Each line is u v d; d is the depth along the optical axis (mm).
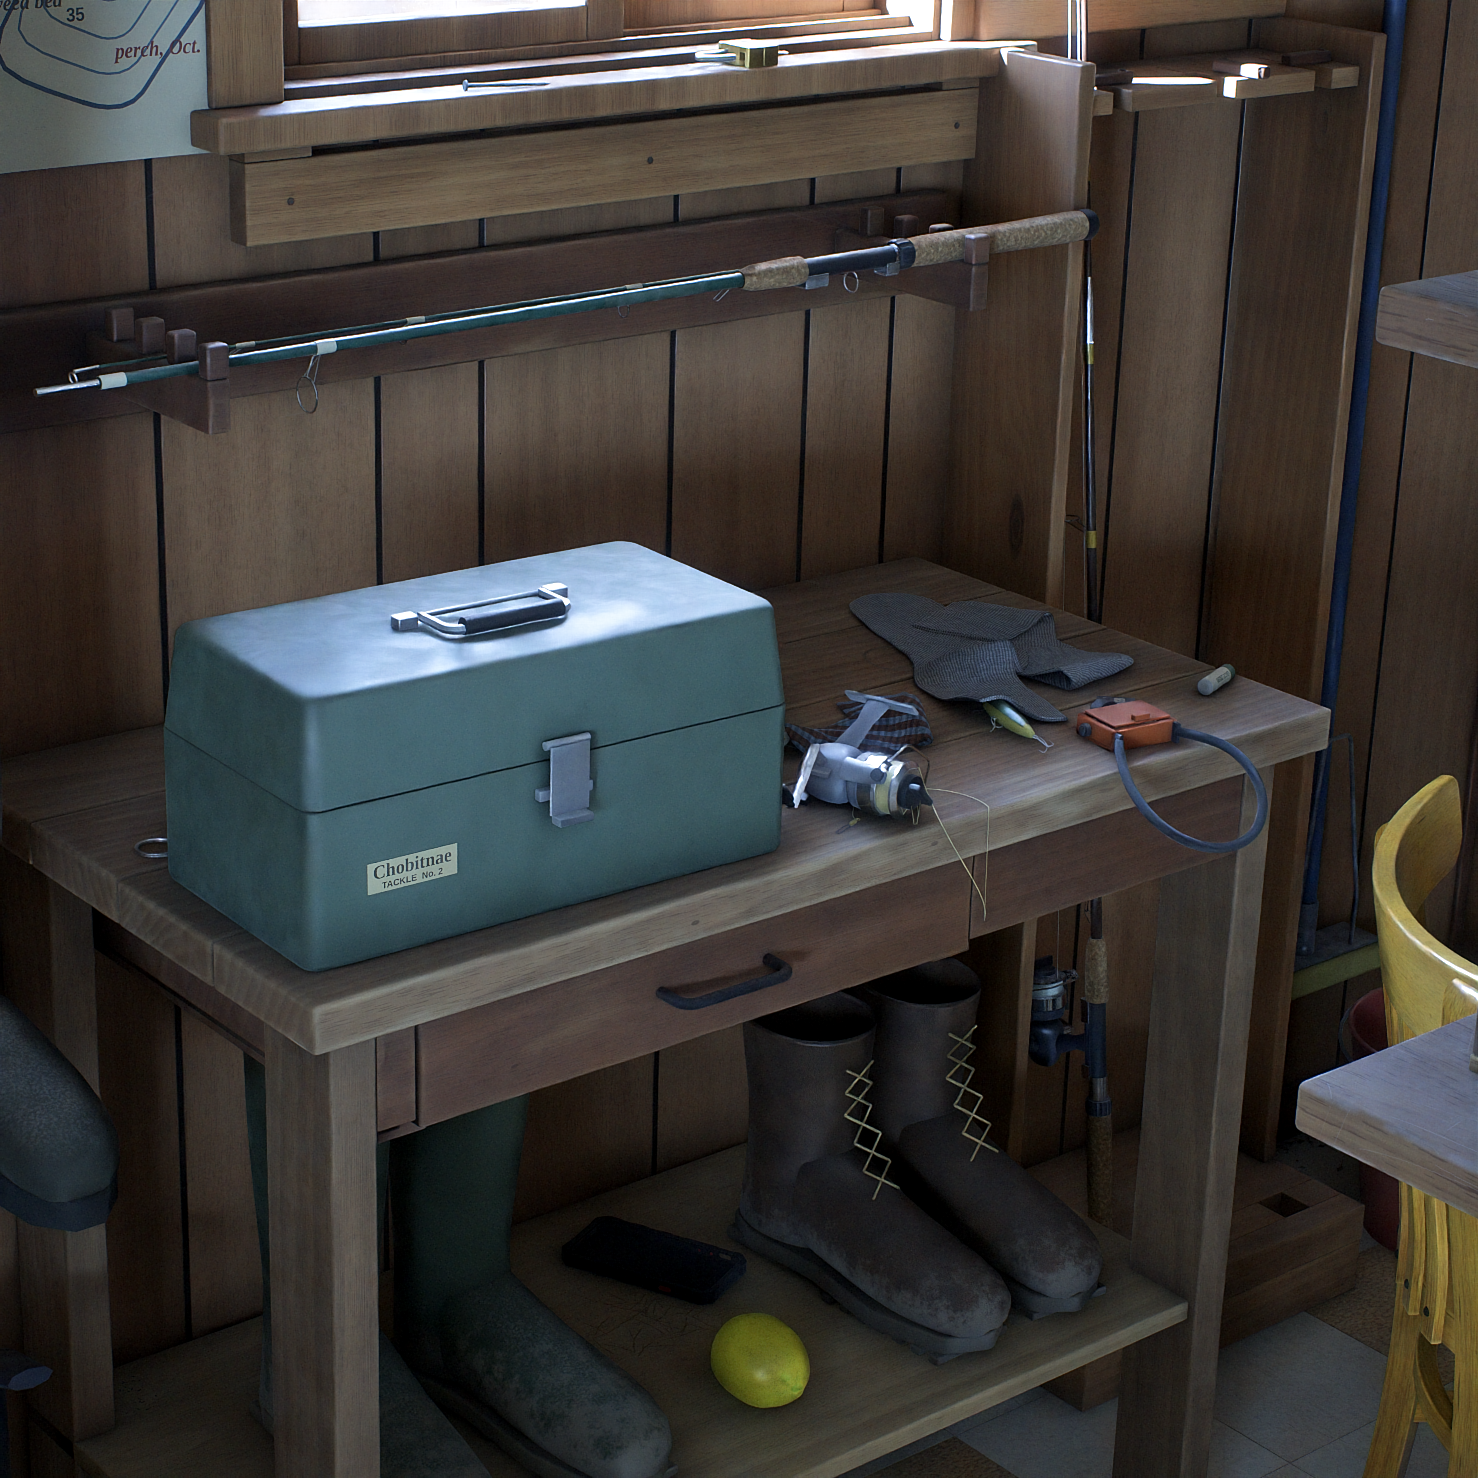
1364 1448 3096
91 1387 2570
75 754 2469
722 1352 2641
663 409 2785
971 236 2686
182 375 2256
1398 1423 2706
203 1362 2695
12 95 2300
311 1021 2063
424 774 2107
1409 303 997
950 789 2456
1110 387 3144
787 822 2382
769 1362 2619
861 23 2841
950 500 3019
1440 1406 2517
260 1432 2599
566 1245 2871
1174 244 3143
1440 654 3626
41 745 2481
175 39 2371
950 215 2937
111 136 2361
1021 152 2852
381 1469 2430
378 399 2589
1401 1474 2738
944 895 2461
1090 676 2683
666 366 2773
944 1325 2719
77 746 2485
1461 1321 2378
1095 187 3048
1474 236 3443
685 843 2266
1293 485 3201
